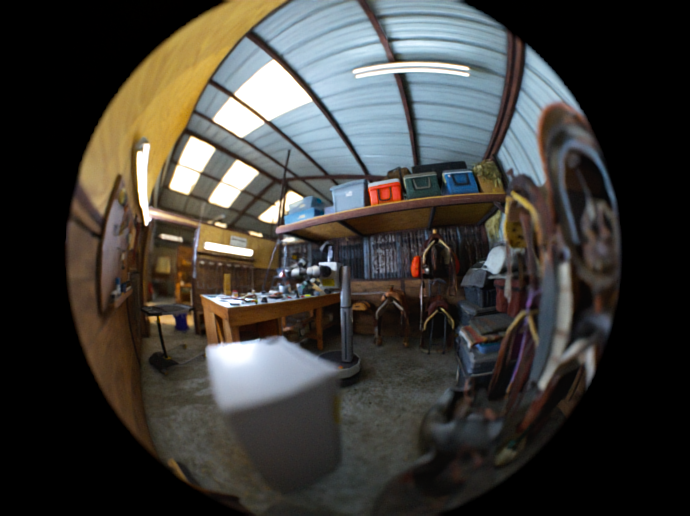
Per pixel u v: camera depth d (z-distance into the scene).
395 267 3.074
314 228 2.879
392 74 0.959
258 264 3.763
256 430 0.233
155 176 1.178
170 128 0.747
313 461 0.298
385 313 2.964
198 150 2.722
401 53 0.634
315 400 0.420
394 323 2.856
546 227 0.278
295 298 2.025
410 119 1.549
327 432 0.411
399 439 0.560
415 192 1.806
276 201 6.502
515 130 0.653
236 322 1.162
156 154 0.756
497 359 0.629
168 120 0.535
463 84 0.686
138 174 0.398
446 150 1.912
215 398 0.755
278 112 1.918
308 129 2.370
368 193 2.327
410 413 0.825
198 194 4.099
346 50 0.733
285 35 0.461
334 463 0.362
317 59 0.892
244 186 4.991
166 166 2.043
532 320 0.396
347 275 1.660
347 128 2.185
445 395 0.663
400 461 0.350
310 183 5.185
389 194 1.980
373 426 0.746
